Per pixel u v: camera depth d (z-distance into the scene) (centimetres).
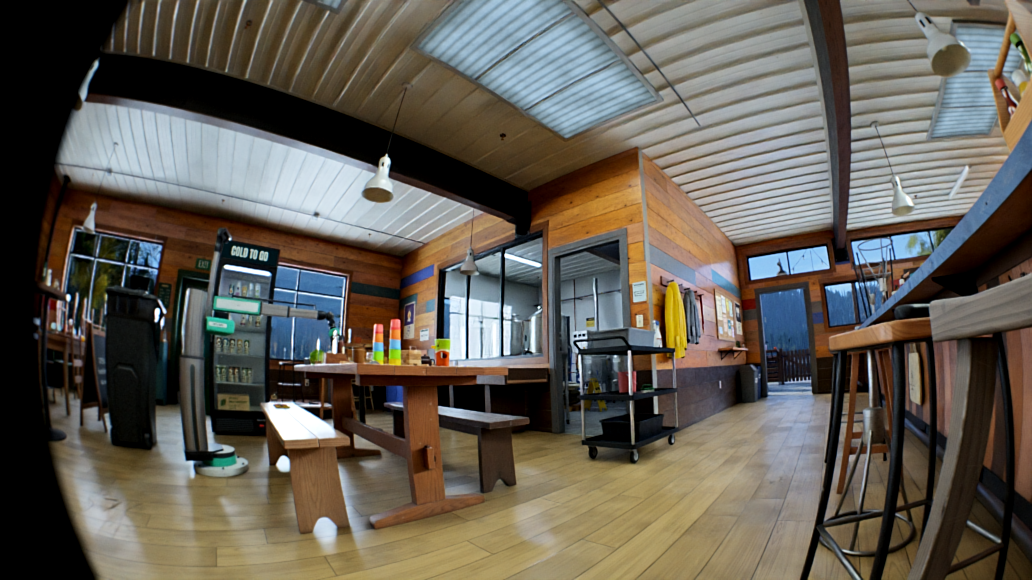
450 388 432.3
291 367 464.1
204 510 71.1
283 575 62.5
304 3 118.6
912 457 168.7
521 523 149.2
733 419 445.0
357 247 599.4
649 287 369.9
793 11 185.7
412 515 137.4
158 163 154.1
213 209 316.0
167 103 80.6
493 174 424.7
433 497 149.9
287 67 168.7
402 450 163.8
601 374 805.7
